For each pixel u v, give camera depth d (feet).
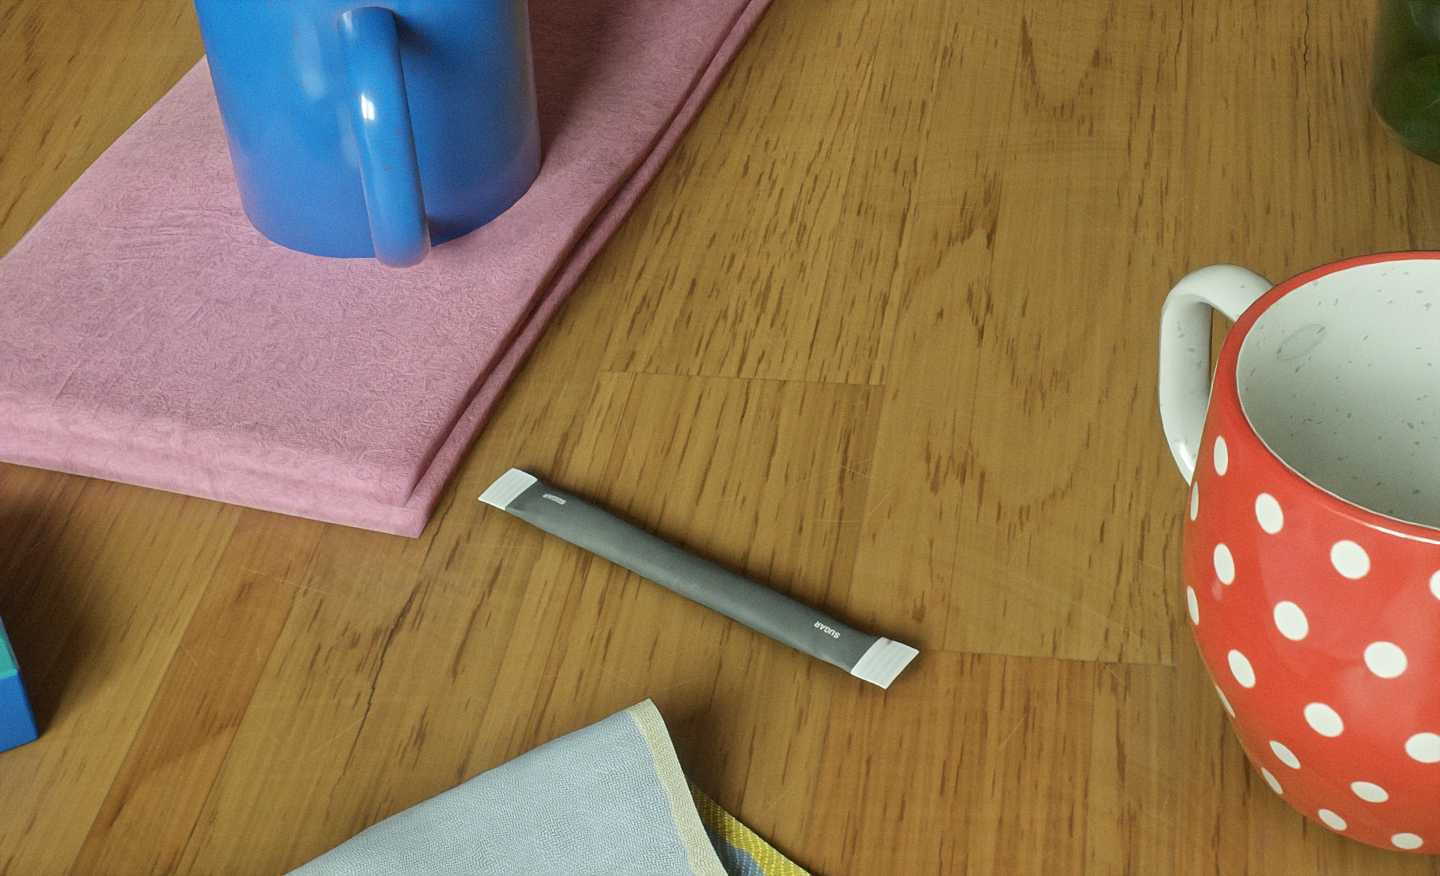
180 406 1.867
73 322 1.959
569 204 2.035
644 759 1.529
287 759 1.621
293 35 1.865
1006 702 1.640
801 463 1.849
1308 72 2.281
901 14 2.395
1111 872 1.520
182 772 1.615
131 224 2.077
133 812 1.588
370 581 1.759
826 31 2.373
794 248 2.078
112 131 2.270
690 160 2.195
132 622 1.733
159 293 1.985
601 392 1.927
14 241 2.128
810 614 1.683
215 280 1.991
